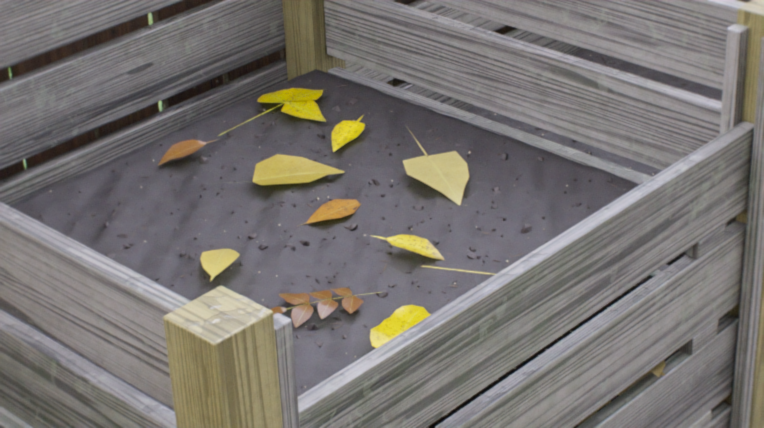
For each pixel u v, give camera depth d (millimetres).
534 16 2262
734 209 2055
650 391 2040
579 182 2235
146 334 1492
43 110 2311
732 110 2028
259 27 2579
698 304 2063
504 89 2358
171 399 1505
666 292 1990
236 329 1389
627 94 2198
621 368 1965
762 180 2037
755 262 2096
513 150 2317
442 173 2235
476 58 2374
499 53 2337
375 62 2532
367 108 2465
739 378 2191
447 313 1669
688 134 2151
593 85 2235
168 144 2383
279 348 1437
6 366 1725
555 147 2343
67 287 1563
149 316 1475
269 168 2268
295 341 1901
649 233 1913
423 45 2442
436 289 1988
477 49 2365
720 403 2247
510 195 2199
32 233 1576
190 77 2502
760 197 2050
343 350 1877
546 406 1861
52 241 1561
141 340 1502
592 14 2188
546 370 1836
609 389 1959
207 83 2633
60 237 1567
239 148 2362
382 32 2495
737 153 2014
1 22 2210
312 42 2583
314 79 2564
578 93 2260
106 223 2153
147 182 2283
